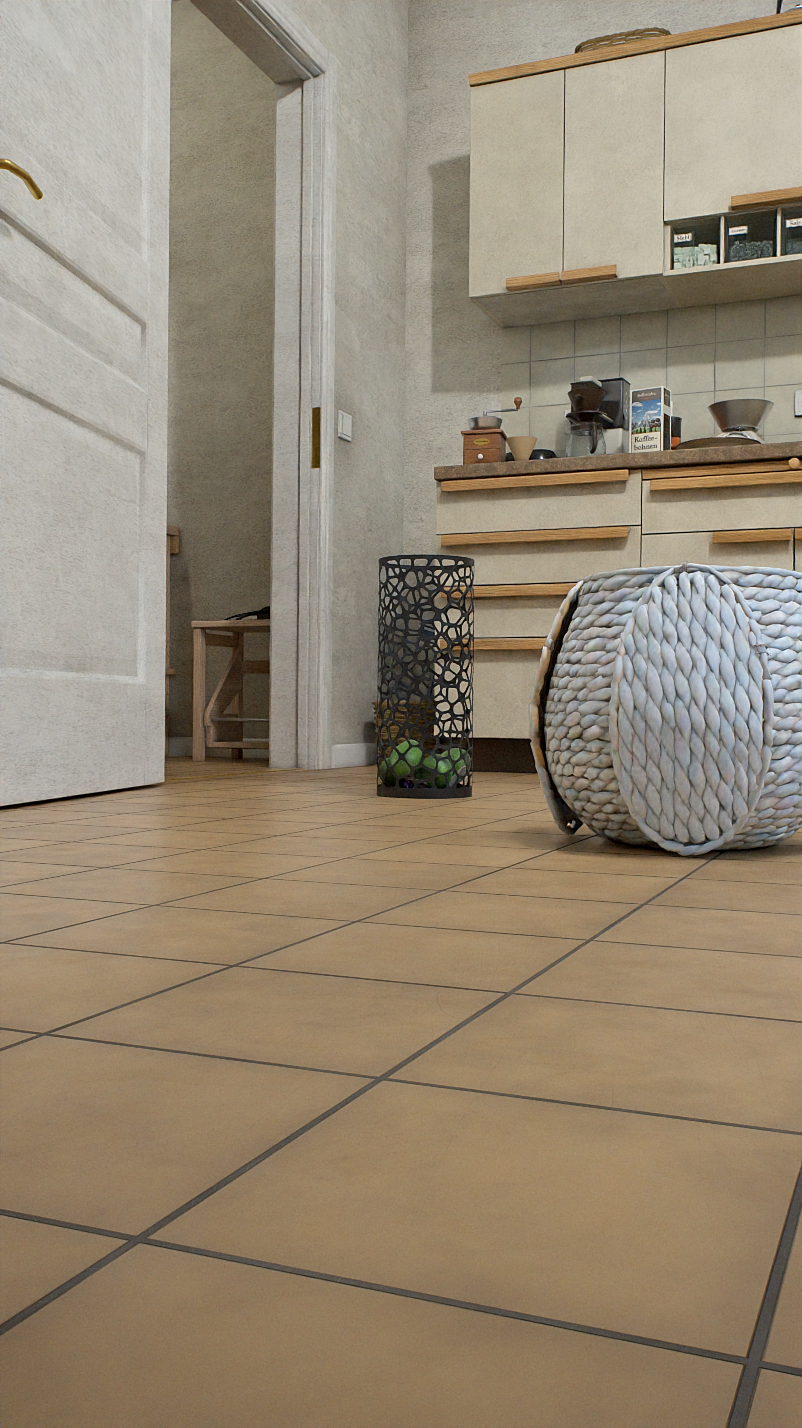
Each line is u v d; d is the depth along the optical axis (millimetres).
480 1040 674
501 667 3548
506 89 3813
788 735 1527
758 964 886
